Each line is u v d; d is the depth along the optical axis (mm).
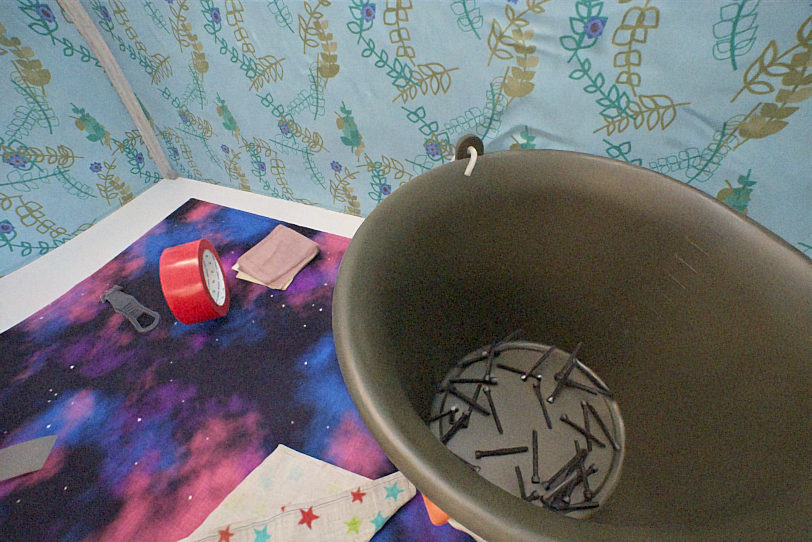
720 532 138
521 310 429
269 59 509
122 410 400
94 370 440
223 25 497
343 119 535
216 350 460
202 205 708
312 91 521
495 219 350
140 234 651
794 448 174
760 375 222
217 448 371
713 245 271
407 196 288
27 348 467
